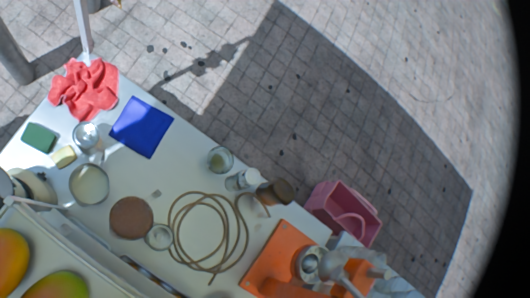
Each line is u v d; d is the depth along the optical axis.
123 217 0.941
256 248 1.039
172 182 1.104
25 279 0.521
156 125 1.148
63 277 0.481
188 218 1.072
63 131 1.152
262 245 1.041
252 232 1.054
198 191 1.087
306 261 0.845
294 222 1.058
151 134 1.137
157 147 1.135
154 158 1.126
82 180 0.973
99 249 0.797
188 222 1.069
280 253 1.014
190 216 1.074
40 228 0.511
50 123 1.159
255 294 0.979
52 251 0.535
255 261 1.013
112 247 1.050
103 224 1.070
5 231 0.496
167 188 1.099
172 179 1.107
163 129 1.144
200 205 1.083
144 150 1.106
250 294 0.995
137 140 1.114
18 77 1.903
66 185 1.104
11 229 0.506
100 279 0.522
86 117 1.160
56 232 0.543
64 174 1.114
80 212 1.081
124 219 0.939
